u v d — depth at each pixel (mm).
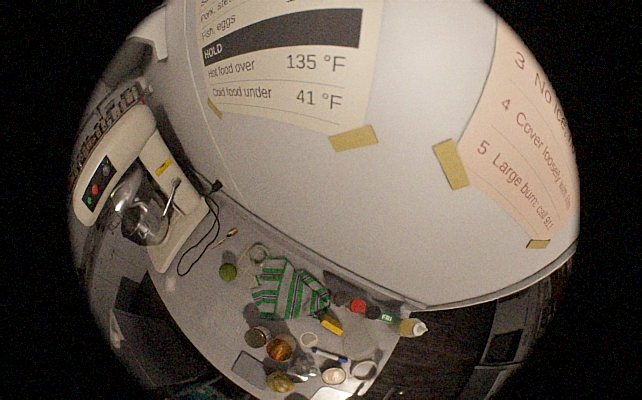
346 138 149
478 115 65
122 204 221
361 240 291
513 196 75
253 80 141
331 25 69
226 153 324
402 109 102
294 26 76
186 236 551
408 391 611
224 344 354
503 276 132
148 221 357
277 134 197
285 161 233
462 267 186
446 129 91
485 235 125
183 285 452
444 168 113
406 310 462
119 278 578
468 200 118
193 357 625
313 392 279
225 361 309
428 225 174
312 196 266
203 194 671
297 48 95
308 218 338
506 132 54
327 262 477
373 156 152
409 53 65
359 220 247
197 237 588
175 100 268
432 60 60
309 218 336
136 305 734
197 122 291
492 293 171
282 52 102
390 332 420
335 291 515
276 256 578
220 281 496
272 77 130
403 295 422
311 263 562
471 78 50
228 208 682
